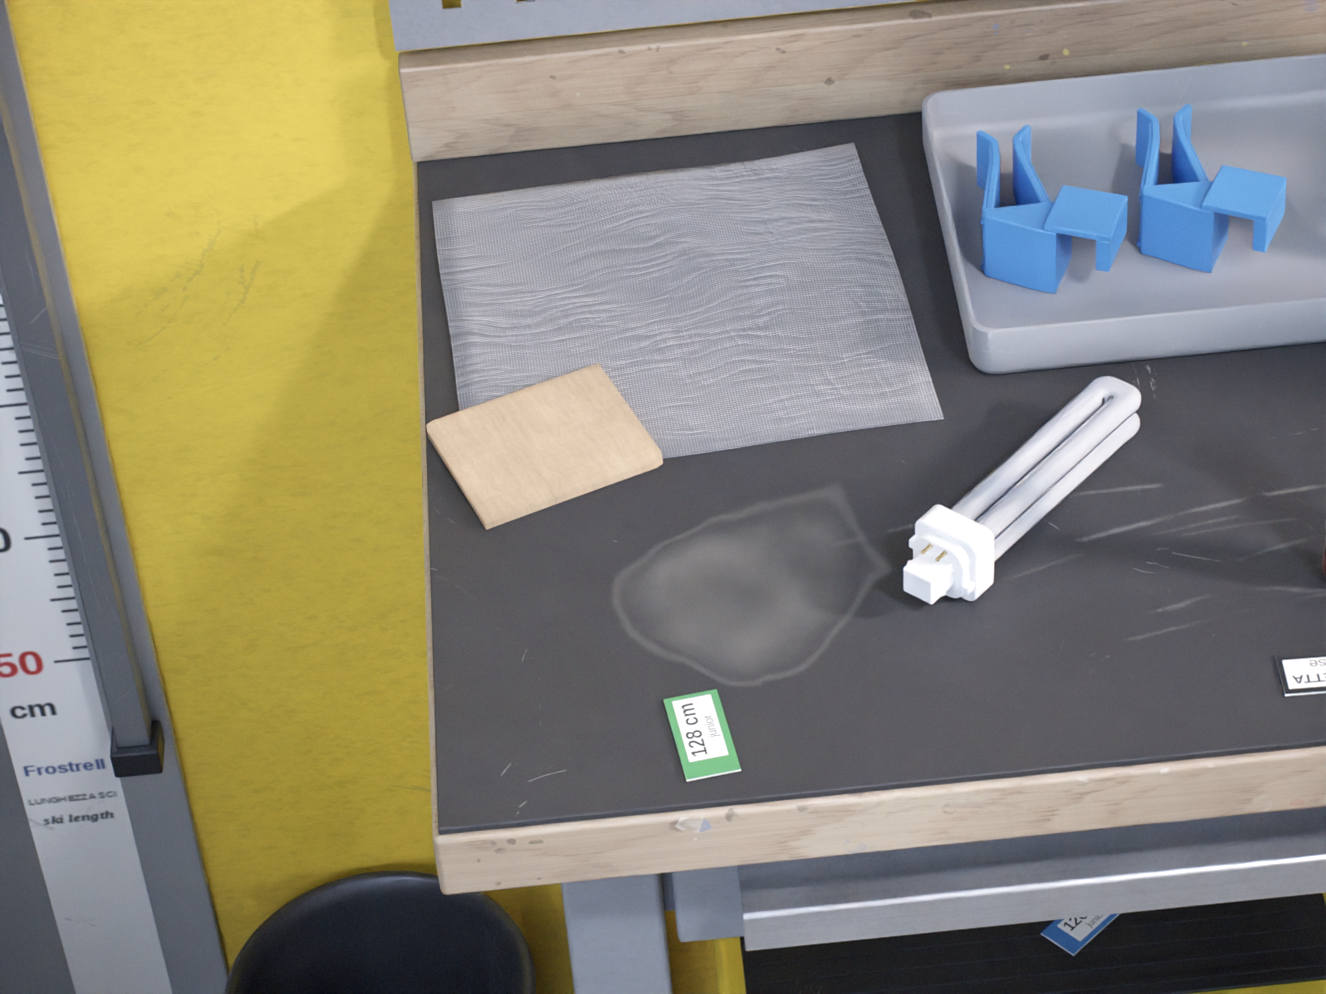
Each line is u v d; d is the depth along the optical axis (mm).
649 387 1685
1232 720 1495
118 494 1991
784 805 1482
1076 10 1806
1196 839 1566
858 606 1563
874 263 1741
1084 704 1508
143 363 1936
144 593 2050
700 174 1808
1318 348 1676
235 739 2135
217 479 1996
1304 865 1554
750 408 1668
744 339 1702
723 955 1981
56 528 2000
